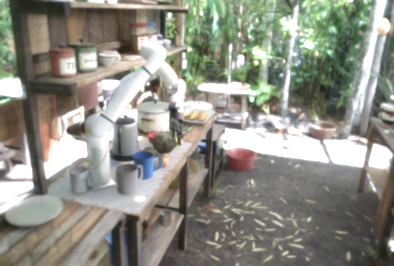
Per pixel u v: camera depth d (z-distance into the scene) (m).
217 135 3.230
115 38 2.082
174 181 2.587
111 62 1.705
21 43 1.313
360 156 4.173
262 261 2.357
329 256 2.433
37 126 1.444
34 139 1.443
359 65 4.385
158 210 2.361
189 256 2.374
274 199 3.139
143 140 2.223
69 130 1.663
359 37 5.524
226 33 6.582
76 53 1.510
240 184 3.383
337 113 5.932
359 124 4.881
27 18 1.317
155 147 1.997
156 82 5.909
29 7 1.257
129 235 1.509
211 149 2.958
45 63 1.506
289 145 4.422
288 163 3.896
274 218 2.851
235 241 2.545
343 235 2.670
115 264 1.461
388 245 2.573
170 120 1.720
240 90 4.769
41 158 1.494
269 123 5.155
